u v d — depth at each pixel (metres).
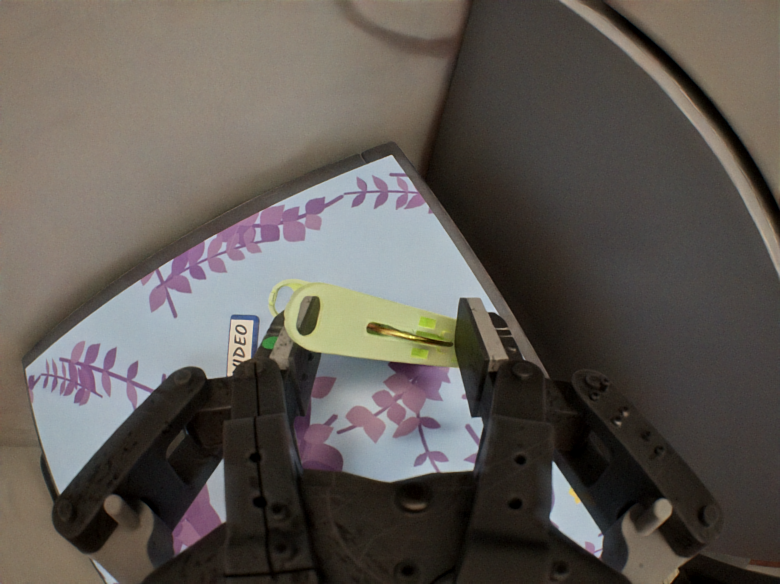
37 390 0.157
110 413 0.165
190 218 0.216
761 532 0.063
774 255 0.070
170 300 0.194
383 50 0.173
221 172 0.198
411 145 0.286
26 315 0.153
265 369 0.078
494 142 0.222
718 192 0.089
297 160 0.231
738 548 0.081
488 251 0.306
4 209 0.086
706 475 0.128
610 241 0.168
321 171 0.234
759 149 0.070
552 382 0.081
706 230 0.103
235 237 0.211
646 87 0.098
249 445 0.052
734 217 0.085
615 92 0.115
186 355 0.185
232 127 0.171
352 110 0.212
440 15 0.160
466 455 0.181
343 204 0.223
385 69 0.189
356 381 0.190
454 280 0.213
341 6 0.130
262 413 0.066
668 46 0.088
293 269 0.207
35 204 0.106
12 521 0.153
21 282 0.131
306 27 0.134
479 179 0.263
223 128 0.167
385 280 0.209
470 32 0.174
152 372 0.178
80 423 0.158
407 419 0.185
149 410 0.061
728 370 0.108
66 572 0.202
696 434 0.137
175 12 0.085
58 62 0.061
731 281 0.097
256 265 0.206
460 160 0.273
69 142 0.100
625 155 0.131
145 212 0.182
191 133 0.155
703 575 0.160
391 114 0.235
